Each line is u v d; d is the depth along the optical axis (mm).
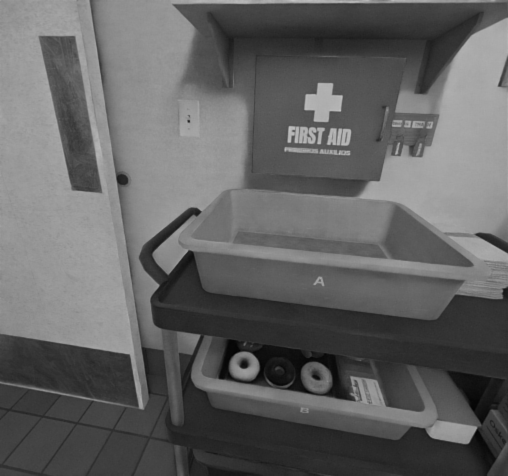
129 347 940
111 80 797
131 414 1048
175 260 995
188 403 614
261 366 710
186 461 620
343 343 402
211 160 840
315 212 748
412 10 497
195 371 561
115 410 1060
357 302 452
